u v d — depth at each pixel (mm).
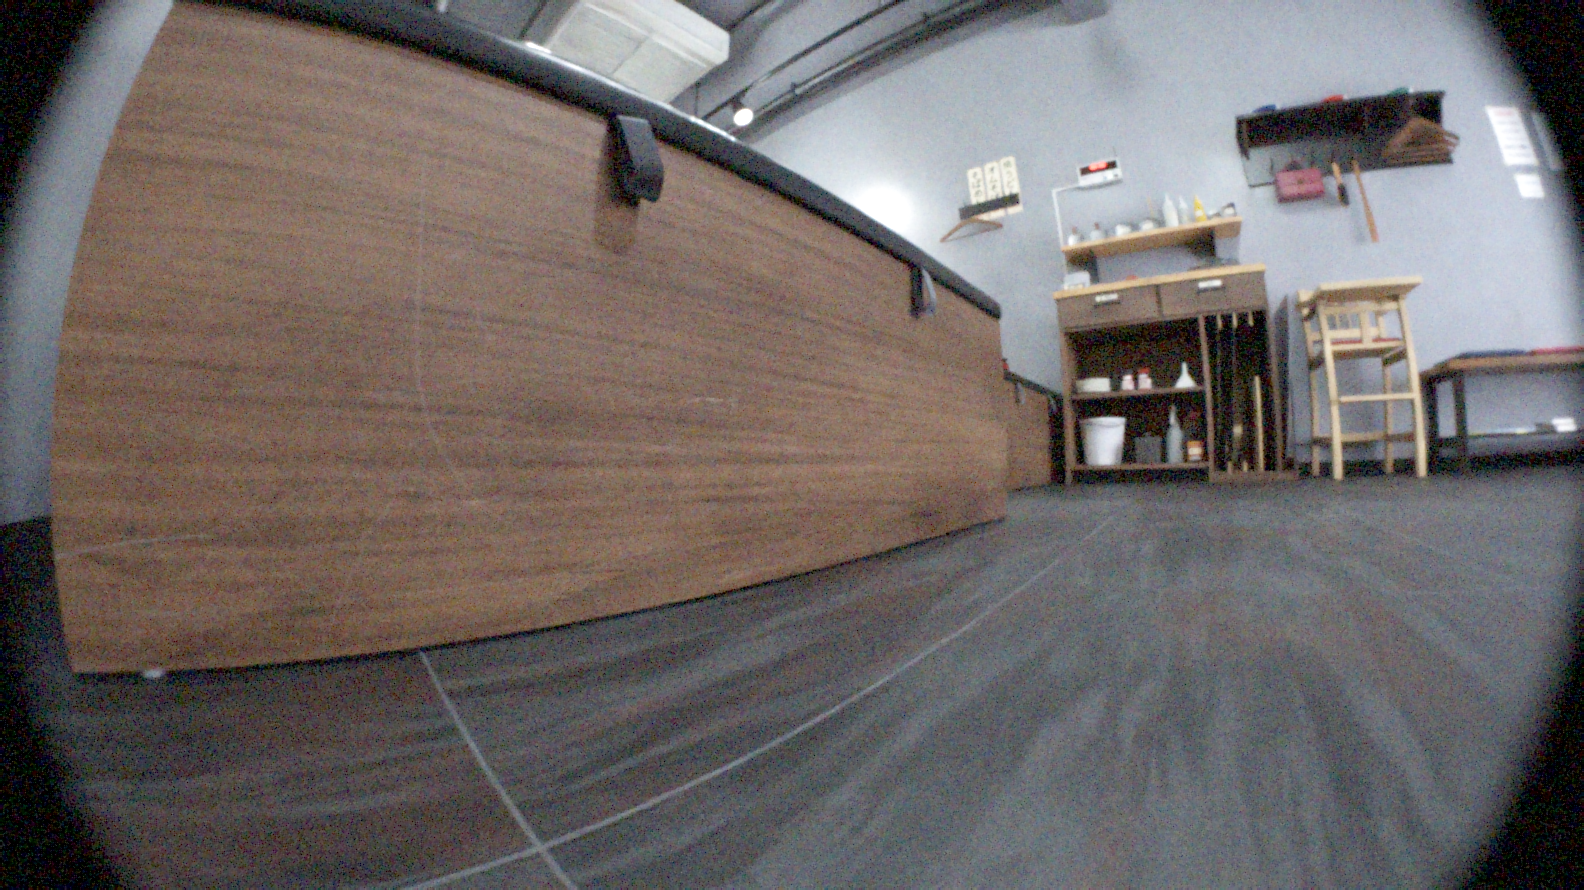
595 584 340
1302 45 1421
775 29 2739
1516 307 864
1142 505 1011
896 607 383
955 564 535
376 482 238
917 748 179
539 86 306
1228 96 1747
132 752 80
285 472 200
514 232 302
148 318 141
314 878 76
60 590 95
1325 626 217
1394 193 1251
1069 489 1661
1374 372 1405
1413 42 984
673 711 214
